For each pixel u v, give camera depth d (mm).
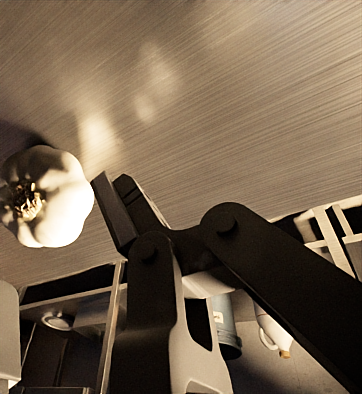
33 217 130
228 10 94
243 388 1542
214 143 130
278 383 1467
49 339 2653
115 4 98
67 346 2376
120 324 1732
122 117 128
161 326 58
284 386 1446
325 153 125
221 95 114
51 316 2045
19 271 247
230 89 112
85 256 214
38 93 126
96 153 145
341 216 1221
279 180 139
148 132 131
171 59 108
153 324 59
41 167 125
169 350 51
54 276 244
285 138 123
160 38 103
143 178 151
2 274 256
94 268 1977
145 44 106
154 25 101
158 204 163
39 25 107
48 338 2669
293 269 51
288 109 114
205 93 115
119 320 1739
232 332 1340
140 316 63
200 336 72
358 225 1334
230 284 71
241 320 1689
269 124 120
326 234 1140
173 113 123
